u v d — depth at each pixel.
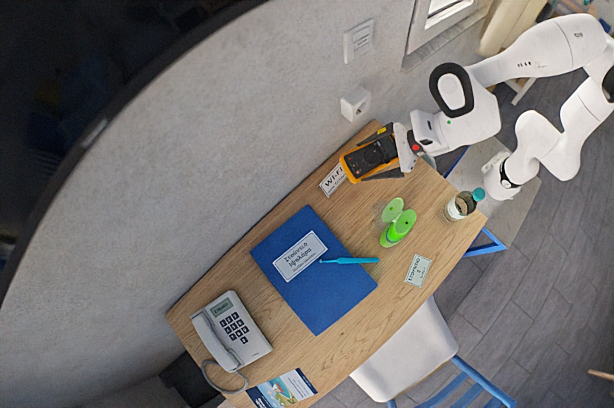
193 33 0.161
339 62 0.486
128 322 0.423
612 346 0.975
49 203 0.109
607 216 1.444
